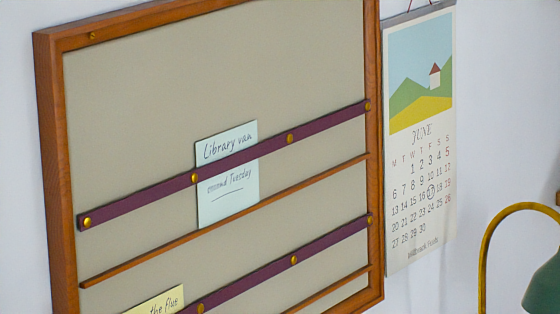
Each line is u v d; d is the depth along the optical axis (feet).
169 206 4.887
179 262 4.964
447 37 6.273
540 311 5.907
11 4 4.278
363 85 5.747
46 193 4.465
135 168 4.727
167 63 4.792
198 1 4.843
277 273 5.392
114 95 4.607
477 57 6.555
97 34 4.494
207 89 4.974
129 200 4.689
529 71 6.979
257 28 5.157
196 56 4.906
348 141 5.708
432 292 6.481
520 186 7.047
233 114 5.105
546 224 7.327
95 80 4.530
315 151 5.535
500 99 6.778
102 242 4.643
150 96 4.744
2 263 4.373
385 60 5.899
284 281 5.473
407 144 6.112
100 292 4.664
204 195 5.013
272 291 5.419
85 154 4.533
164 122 4.815
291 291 5.518
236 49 5.075
